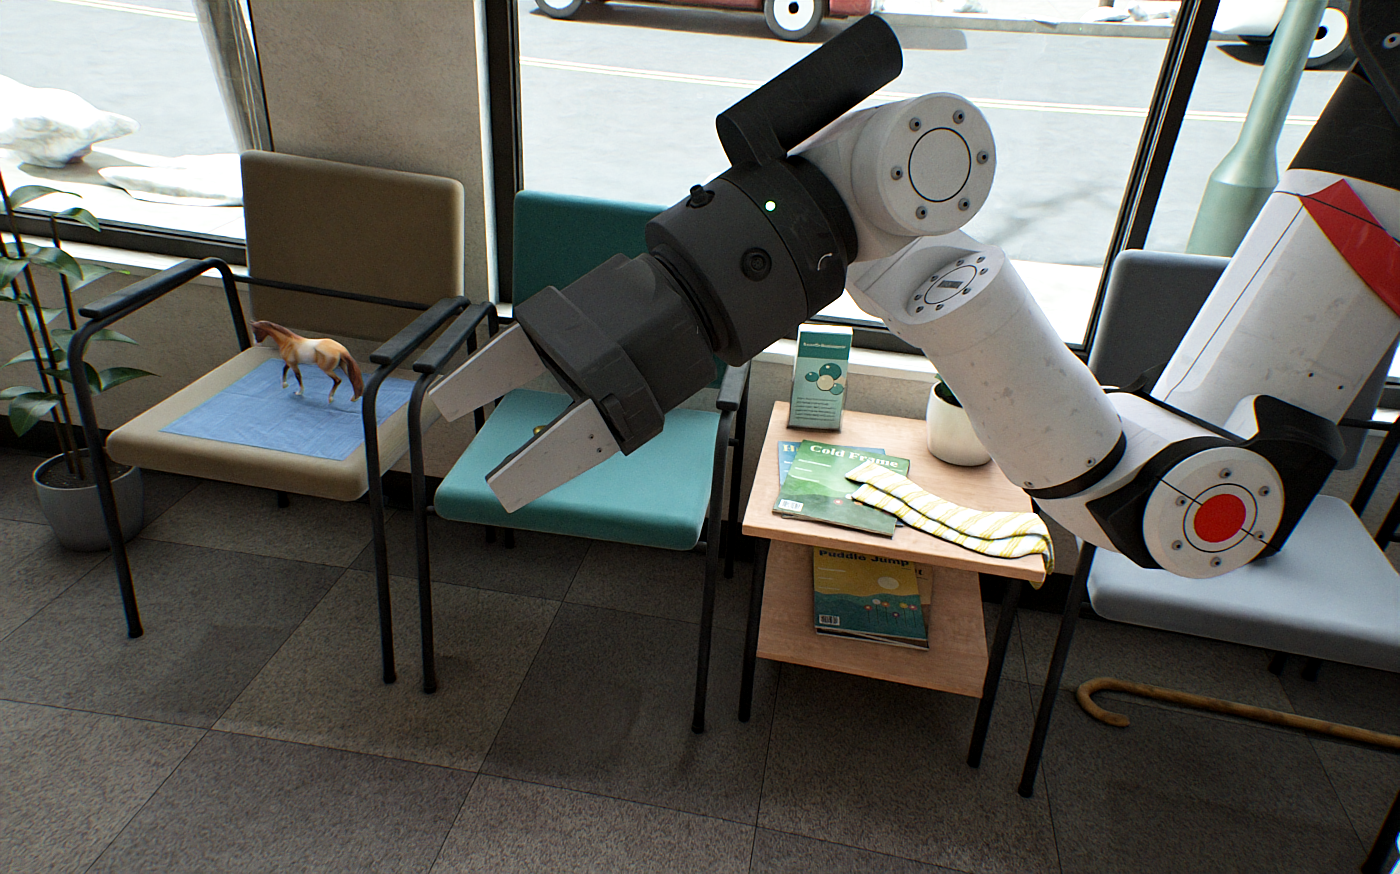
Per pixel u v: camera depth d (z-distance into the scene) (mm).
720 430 1719
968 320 562
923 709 2083
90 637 2147
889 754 1971
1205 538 588
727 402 1736
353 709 1997
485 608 2275
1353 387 602
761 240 501
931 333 575
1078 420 588
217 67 4277
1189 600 1679
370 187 2129
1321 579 1751
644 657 2163
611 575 2404
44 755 1883
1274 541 603
